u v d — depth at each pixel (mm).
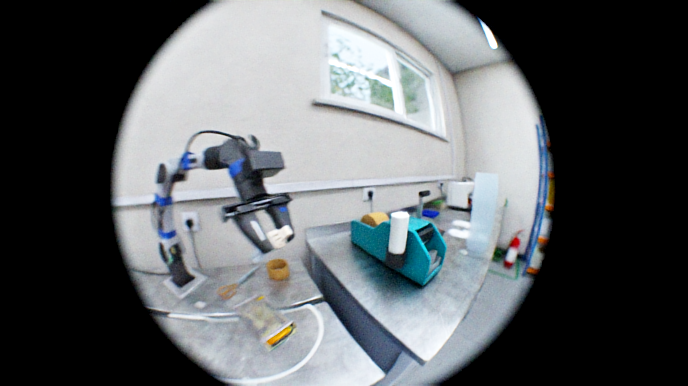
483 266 336
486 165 1457
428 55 1232
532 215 791
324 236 776
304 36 611
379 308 301
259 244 230
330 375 149
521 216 956
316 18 614
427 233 406
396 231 377
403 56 1076
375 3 719
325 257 572
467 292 262
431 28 863
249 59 514
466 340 431
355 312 464
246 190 246
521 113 787
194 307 244
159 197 265
